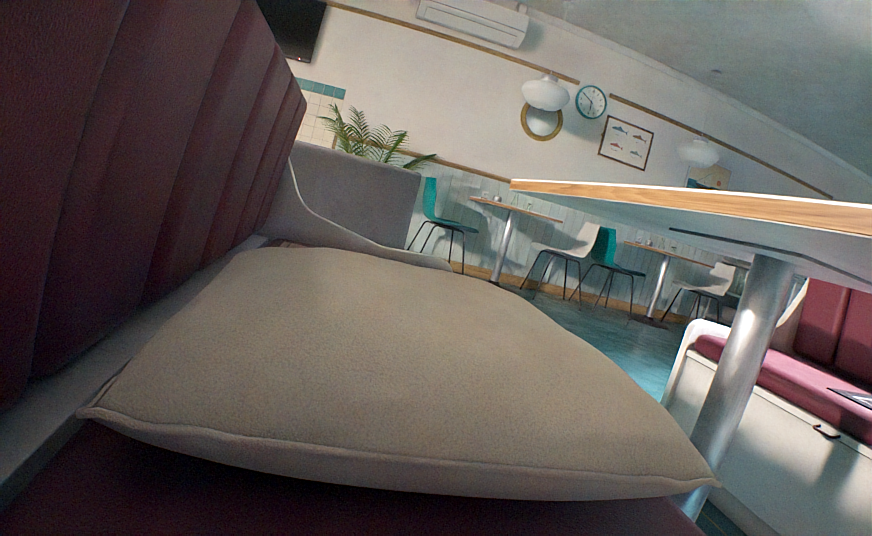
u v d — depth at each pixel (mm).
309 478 246
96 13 189
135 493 221
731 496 1221
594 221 4921
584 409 285
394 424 245
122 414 201
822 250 486
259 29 461
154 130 318
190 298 582
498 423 261
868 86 3336
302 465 237
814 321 1476
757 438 1146
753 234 567
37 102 173
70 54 183
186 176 438
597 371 323
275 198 1165
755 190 5256
